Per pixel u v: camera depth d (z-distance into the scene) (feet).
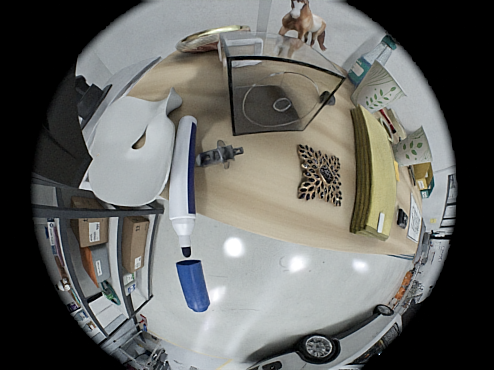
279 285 2.972
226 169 0.311
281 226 0.325
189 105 0.368
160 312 2.538
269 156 0.349
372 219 0.250
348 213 0.336
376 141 0.291
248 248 3.115
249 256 3.085
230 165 0.342
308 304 2.840
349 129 0.385
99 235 1.132
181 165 0.242
